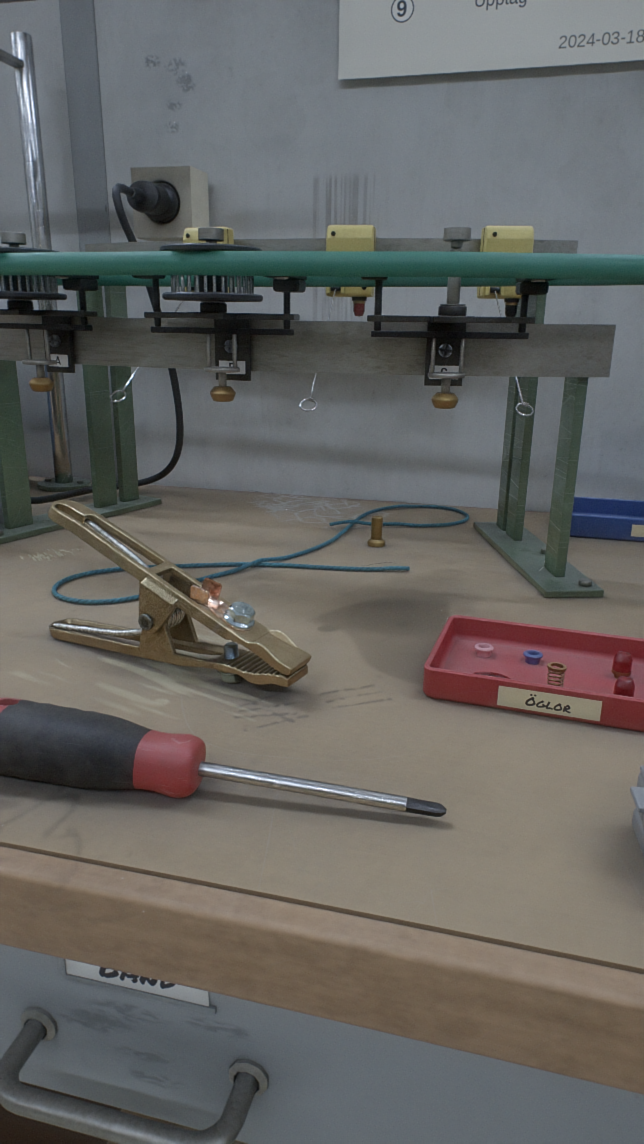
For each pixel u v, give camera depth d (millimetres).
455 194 773
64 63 829
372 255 466
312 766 352
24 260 524
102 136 842
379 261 466
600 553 684
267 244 667
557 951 251
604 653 461
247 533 731
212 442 916
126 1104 358
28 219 891
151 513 800
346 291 640
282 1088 330
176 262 488
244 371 560
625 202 739
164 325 572
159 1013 335
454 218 780
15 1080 325
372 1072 314
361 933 257
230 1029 327
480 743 373
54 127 853
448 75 745
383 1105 318
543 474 832
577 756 363
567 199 750
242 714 397
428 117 759
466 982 246
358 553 674
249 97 794
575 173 742
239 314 522
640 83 709
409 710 403
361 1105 321
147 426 931
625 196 738
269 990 268
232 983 272
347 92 770
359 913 266
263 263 477
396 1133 321
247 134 805
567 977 242
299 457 895
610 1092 288
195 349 569
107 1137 307
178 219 793
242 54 784
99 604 545
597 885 280
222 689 423
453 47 729
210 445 918
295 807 322
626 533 720
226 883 278
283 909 267
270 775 321
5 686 423
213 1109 344
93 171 854
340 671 447
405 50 739
